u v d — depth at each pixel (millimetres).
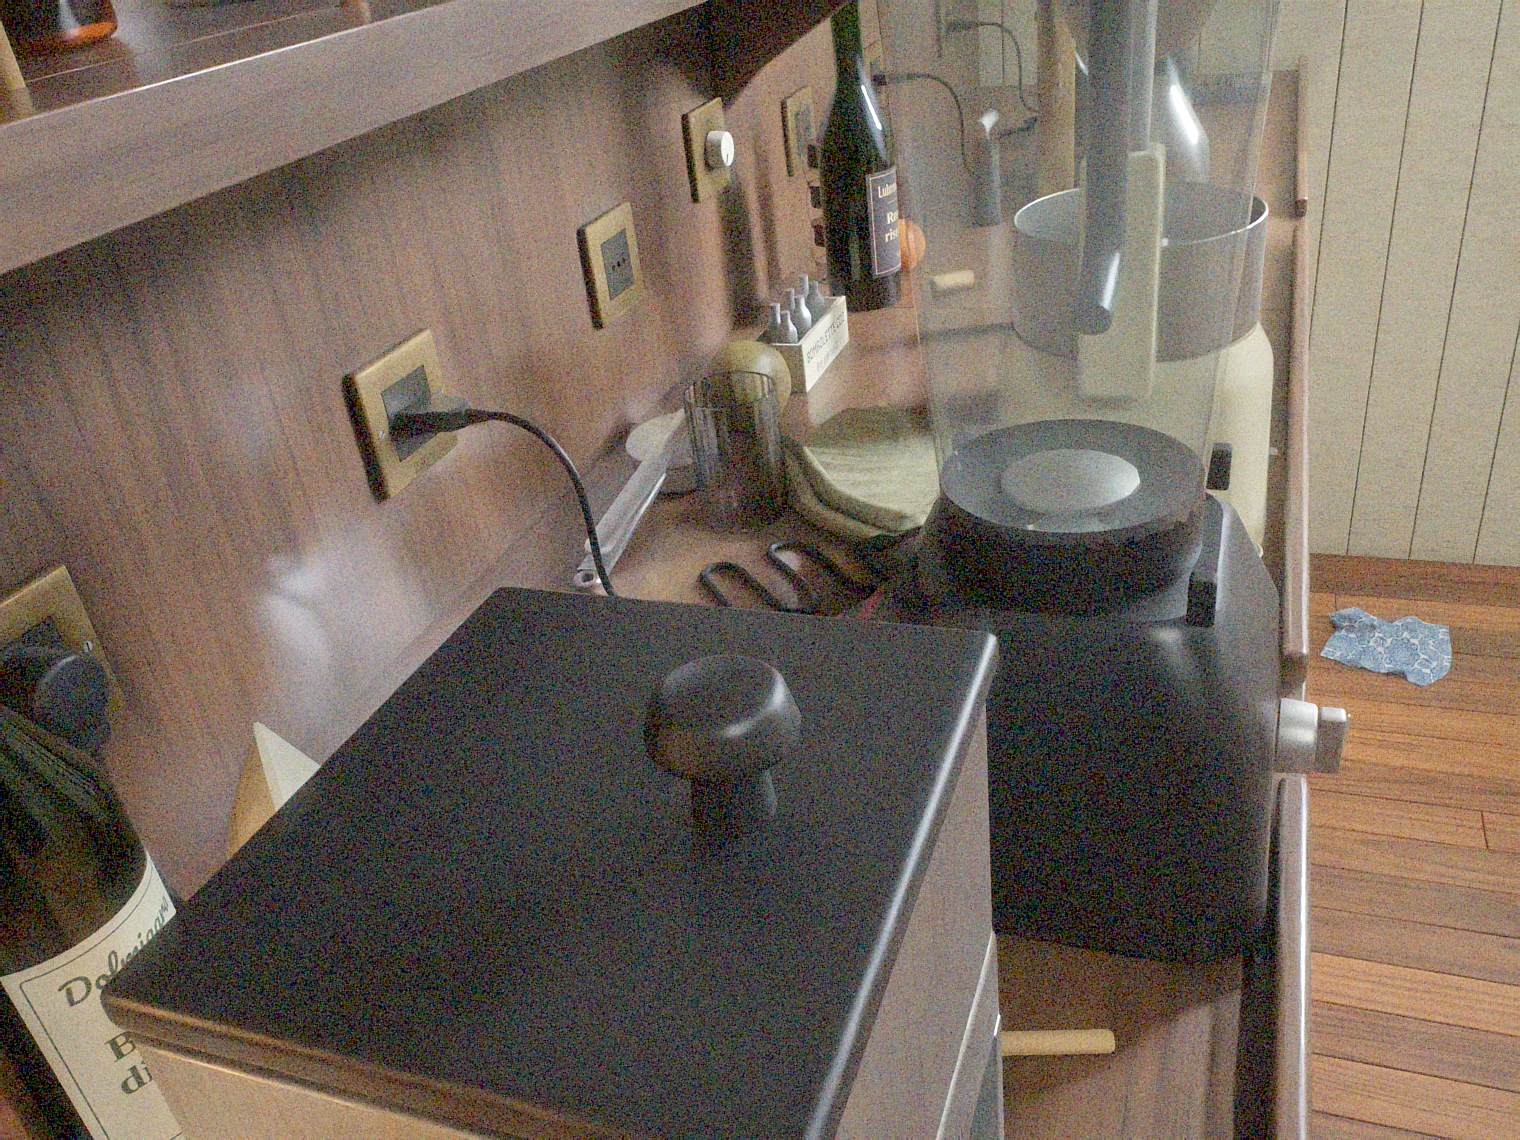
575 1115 186
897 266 1279
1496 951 1642
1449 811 1867
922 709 260
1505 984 1596
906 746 250
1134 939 517
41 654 543
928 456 958
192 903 234
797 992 200
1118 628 477
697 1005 200
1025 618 490
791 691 271
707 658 235
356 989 211
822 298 1169
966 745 256
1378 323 2265
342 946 220
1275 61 2111
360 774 263
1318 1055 1539
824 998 199
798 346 1098
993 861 524
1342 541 2492
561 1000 204
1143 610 482
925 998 248
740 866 226
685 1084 188
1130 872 502
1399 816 1870
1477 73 2023
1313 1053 1545
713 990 203
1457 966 1628
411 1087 196
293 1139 219
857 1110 205
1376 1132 1444
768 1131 179
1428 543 2436
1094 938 524
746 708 220
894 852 225
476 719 275
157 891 453
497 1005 205
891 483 926
